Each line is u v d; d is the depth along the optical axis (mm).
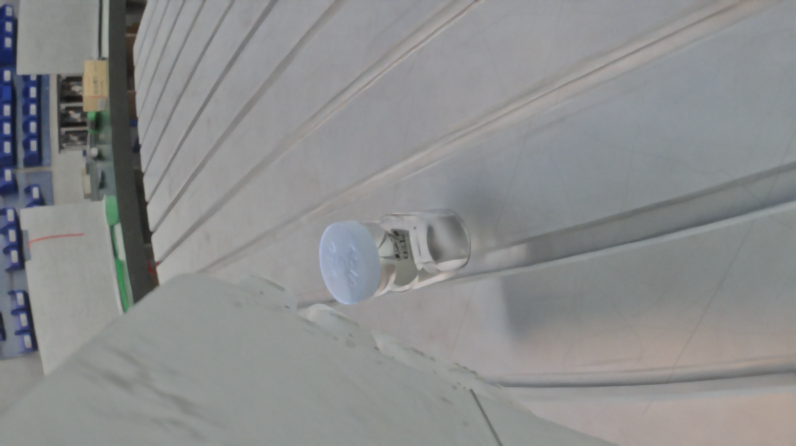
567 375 147
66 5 1044
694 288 111
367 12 205
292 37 260
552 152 142
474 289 174
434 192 185
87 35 1075
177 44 460
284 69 288
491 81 157
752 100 94
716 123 102
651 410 122
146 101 611
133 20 1735
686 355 114
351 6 214
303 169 264
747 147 97
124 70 936
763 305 96
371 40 205
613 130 126
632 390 133
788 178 97
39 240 910
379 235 148
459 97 169
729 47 96
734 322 102
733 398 102
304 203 267
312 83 247
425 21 180
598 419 137
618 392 136
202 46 391
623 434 130
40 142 2947
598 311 135
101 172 1100
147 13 596
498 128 172
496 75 155
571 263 141
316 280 266
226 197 385
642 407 125
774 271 93
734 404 102
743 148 97
